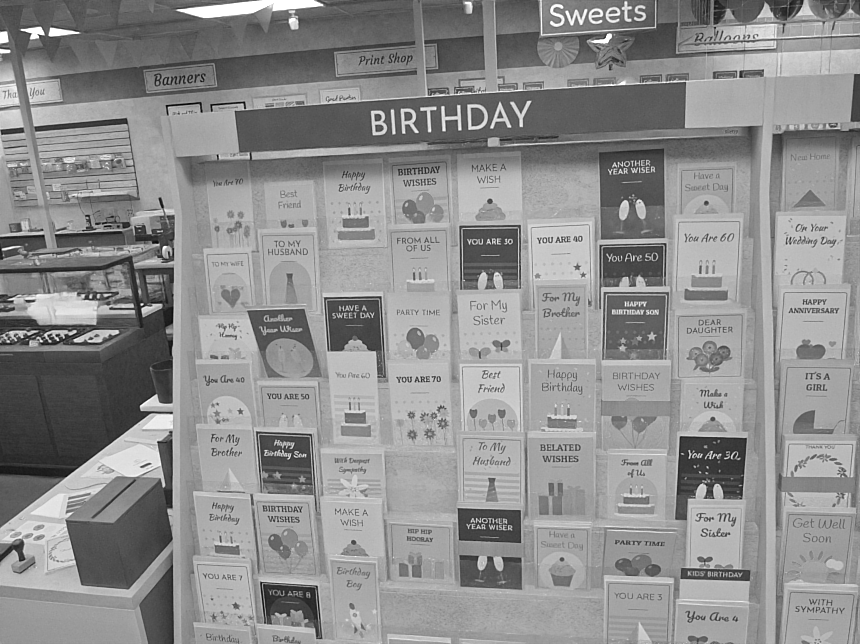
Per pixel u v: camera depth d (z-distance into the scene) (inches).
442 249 55.89
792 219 51.14
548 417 54.73
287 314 55.54
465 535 54.31
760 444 51.04
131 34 270.05
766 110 48.99
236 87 279.59
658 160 52.97
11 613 55.91
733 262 52.43
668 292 52.64
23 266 144.47
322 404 57.90
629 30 163.41
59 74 290.14
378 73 269.10
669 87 49.85
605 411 53.50
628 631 52.85
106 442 143.84
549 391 54.32
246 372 58.36
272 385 57.93
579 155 54.45
